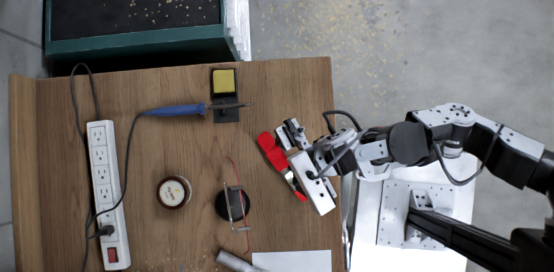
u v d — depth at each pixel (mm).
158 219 787
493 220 1677
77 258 782
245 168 792
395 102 1703
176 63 1018
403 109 1702
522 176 547
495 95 1705
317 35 1718
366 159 526
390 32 1719
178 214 787
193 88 800
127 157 788
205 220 787
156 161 793
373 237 1207
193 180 791
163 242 784
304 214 787
